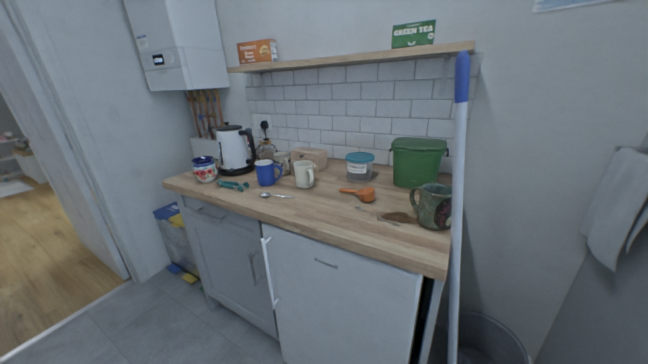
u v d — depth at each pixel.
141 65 1.521
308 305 0.883
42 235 2.385
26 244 2.256
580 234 0.871
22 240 2.322
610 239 0.645
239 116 1.572
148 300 1.586
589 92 0.738
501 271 1.058
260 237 0.925
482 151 0.935
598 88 0.726
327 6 1.044
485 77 0.852
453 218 0.585
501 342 1.066
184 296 1.601
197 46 1.291
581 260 0.896
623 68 0.690
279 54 1.252
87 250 2.122
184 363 1.215
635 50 0.668
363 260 0.668
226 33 1.385
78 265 1.944
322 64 0.983
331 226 0.698
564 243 0.904
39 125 1.451
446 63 0.890
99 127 1.394
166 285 1.698
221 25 1.384
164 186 1.117
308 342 0.976
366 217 0.734
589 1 0.677
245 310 1.229
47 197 3.255
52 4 1.174
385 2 0.928
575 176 0.822
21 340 1.379
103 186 1.440
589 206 0.831
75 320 1.478
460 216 0.576
